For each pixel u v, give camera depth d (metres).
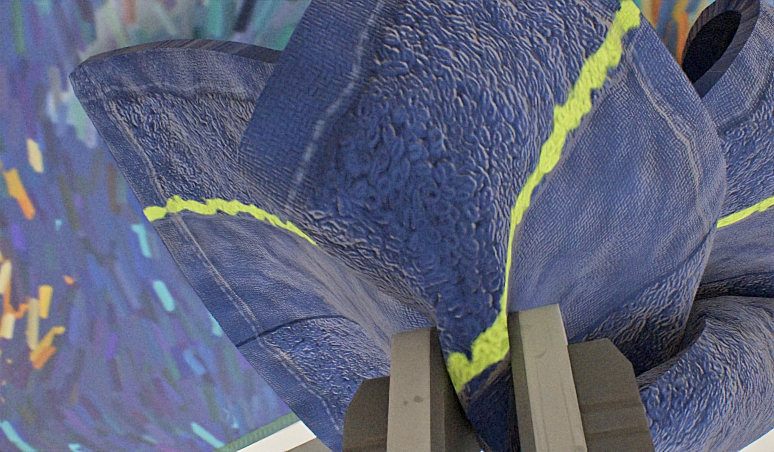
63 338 0.221
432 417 0.098
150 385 0.231
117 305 0.218
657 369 0.137
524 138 0.110
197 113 0.166
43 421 0.235
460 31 0.109
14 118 0.191
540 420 0.094
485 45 0.110
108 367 0.227
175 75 0.164
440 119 0.101
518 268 0.116
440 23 0.109
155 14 0.182
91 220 0.205
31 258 0.209
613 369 0.102
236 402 0.236
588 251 0.127
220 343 0.226
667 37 0.193
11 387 0.228
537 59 0.114
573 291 0.134
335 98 0.099
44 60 0.185
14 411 0.232
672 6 0.189
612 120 0.124
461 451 0.105
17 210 0.202
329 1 0.105
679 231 0.141
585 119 0.120
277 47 0.187
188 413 0.237
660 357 0.156
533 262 0.119
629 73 0.127
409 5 0.109
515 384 0.099
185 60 0.158
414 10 0.108
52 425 0.236
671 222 0.138
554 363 0.100
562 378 0.098
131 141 0.187
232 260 0.202
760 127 0.152
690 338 0.156
